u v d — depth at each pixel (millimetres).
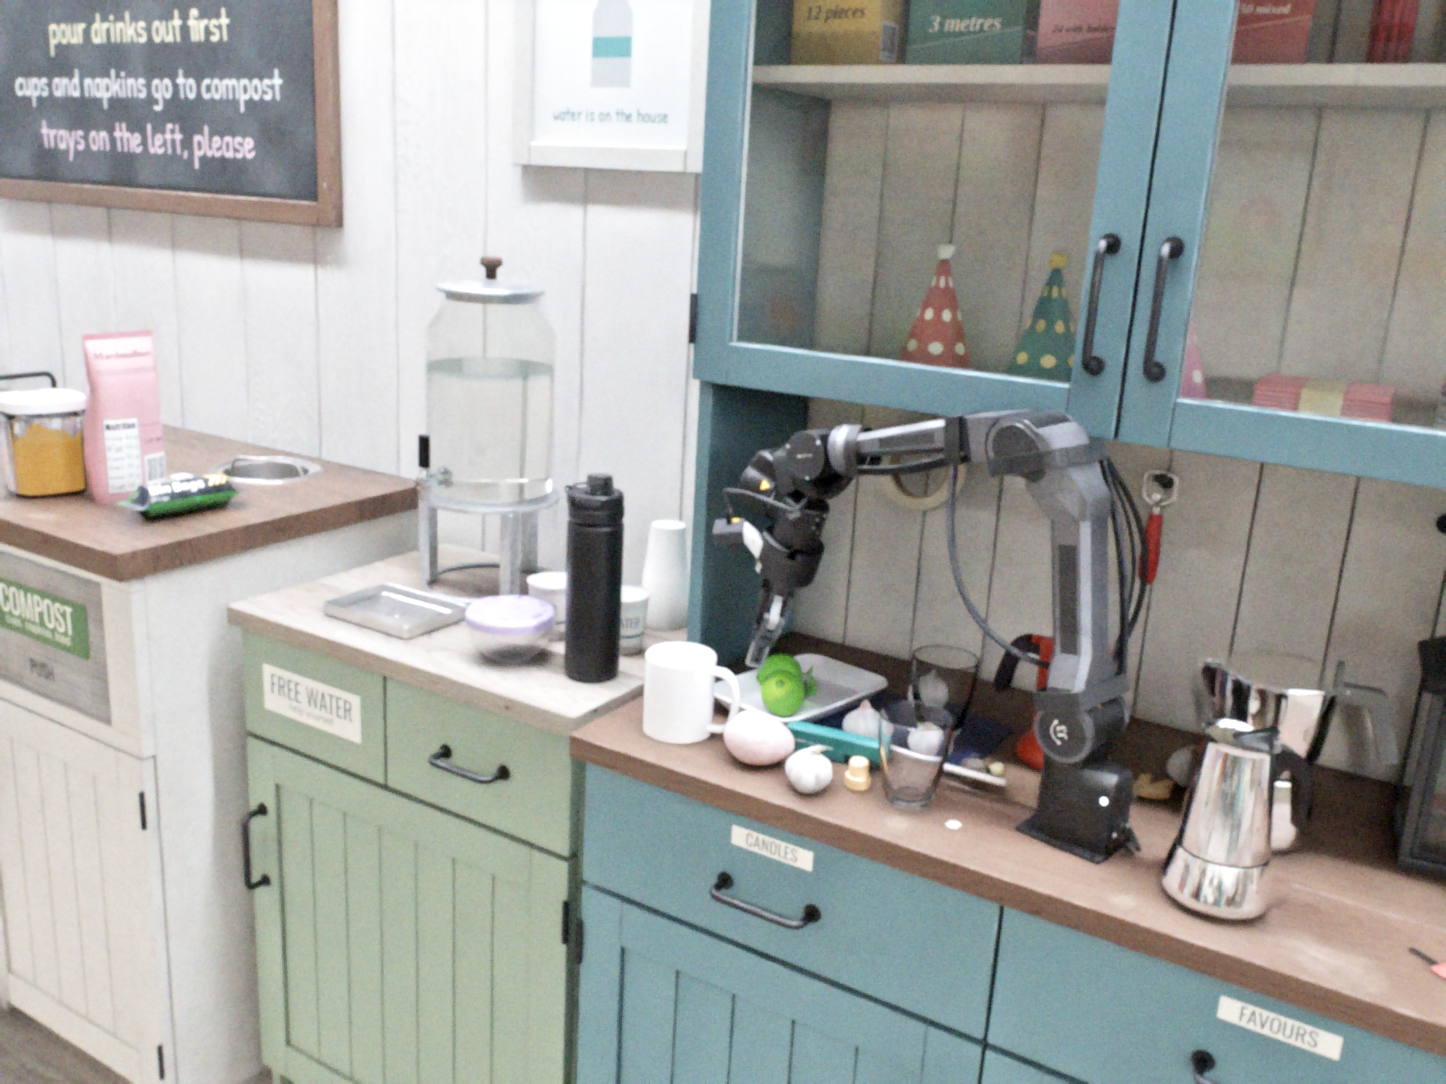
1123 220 1235
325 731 1798
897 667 1741
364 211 2194
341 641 1724
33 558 1878
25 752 2016
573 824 1588
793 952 1386
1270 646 1508
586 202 1951
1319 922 1164
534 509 1888
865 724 1458
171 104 2382
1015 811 1345
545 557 2128
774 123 1560
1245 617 1517
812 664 1690
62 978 2097
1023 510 1638
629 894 1499
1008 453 1238
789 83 1452
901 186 1640
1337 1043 1091
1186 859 1166
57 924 2070
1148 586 1571
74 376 2749
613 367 1976
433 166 2091
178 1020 1970
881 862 1281
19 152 2668
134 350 1954
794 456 1440
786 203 1621
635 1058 1556
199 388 2529
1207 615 1540
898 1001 1325
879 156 1648
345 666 1747
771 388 1481
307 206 2232
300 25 2166
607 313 1962
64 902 2044
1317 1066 1105
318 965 1928
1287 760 1150
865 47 1456
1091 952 1197
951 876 1241
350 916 1862
